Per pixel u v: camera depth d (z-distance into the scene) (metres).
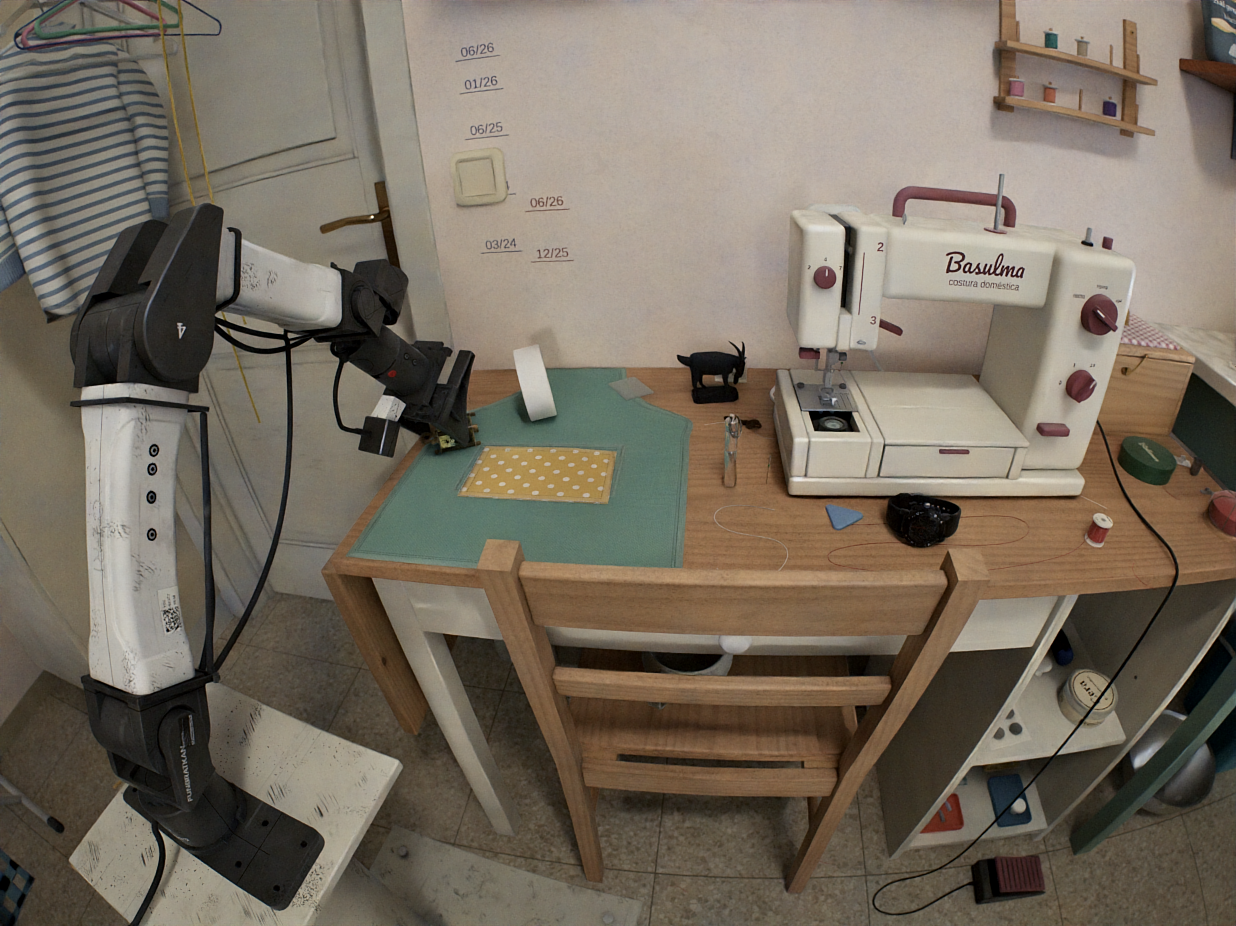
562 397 0.870
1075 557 0.485
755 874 0.903
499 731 1.229
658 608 0.462
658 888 0.901
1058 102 0.610
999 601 0.520
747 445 0.720
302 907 0.300
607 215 0.829
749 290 0.856
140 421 0.295
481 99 0.758
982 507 0.572
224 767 0.394
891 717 0.527
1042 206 0.697
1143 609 0.660
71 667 1.089
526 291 0.910
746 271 0.841
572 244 0.860
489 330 0.955
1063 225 0.702
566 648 1.354
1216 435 0.593
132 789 0.352
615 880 0.921
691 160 0.768
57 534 0.970
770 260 0.826
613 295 0.894
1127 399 0.631
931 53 0.624
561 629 0.625
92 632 0.284
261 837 0.335
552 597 0.471
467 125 0.781
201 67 0.850
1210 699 0.530
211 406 1.285
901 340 0.854
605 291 0.892
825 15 0.627
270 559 0.443
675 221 0.819
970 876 0.806
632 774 0.699
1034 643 0.548
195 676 0.326
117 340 0.285
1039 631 0.536
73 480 1.021
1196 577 0.433
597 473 0.689
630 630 0.488
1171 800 0.756
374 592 0.682
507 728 1.236
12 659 1.123
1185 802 0.713
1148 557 0.462
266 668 1.389
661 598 0.452
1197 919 0.501
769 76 0.687
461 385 0.712
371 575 0.588
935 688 0.822
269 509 1.457
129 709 0.273
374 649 0.675
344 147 0.930
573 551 0.576
